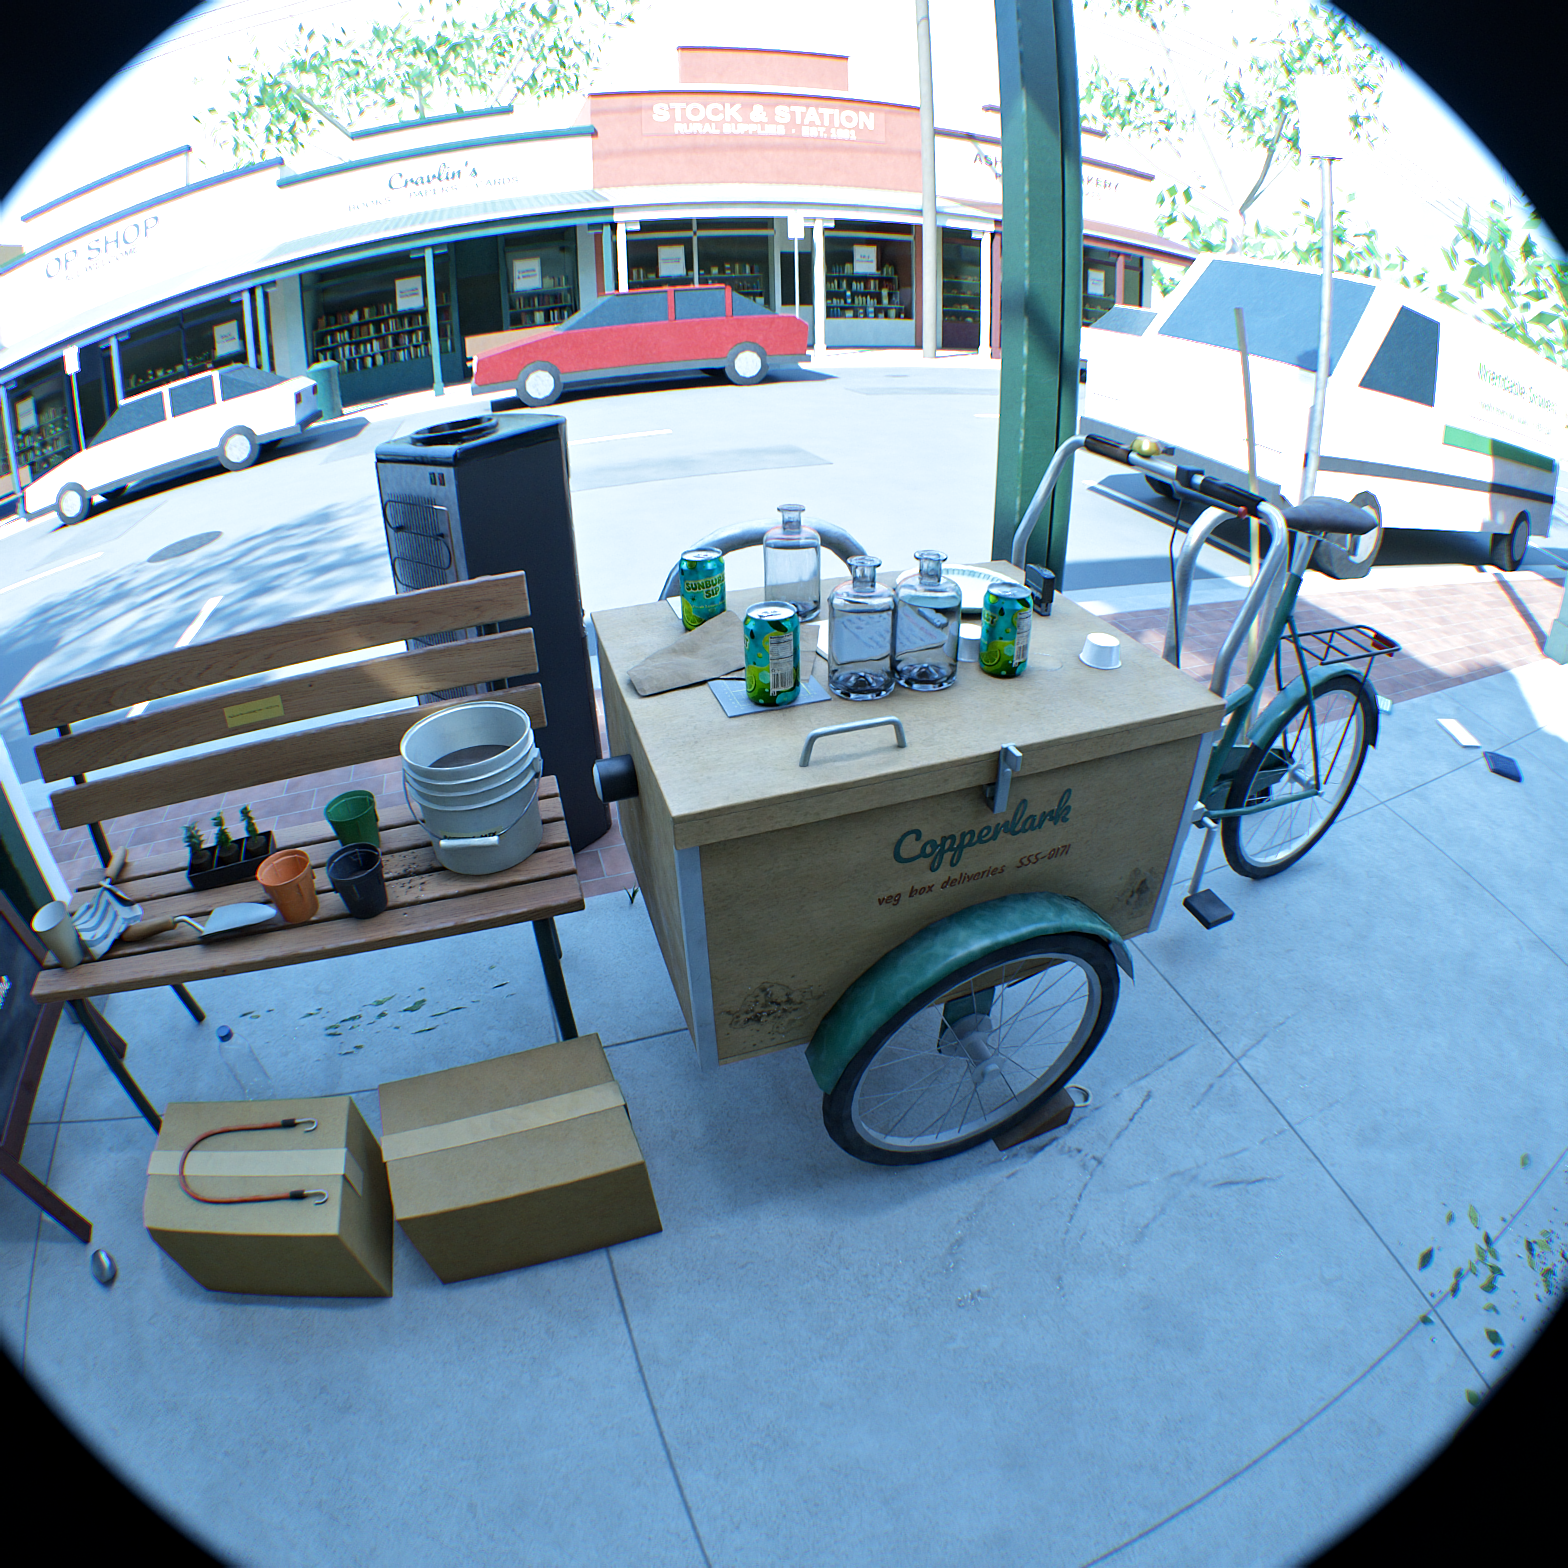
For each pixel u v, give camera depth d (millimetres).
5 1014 1068
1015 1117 1321
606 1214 1135
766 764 948
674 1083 1483
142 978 1032
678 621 1304
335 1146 1084
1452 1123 1181
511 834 1252
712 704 1070
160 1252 1046
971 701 1064
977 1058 1192
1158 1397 894
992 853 1071
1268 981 1597
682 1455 889
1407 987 1514
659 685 1098
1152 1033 1518
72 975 1015
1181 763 1114
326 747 1316
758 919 999
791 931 1026
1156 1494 755
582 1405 951
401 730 1350
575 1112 1172
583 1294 1115
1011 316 1457
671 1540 770
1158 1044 1493
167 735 1206
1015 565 1525
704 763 953
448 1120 1146
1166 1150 1284
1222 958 1672
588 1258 1172
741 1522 797
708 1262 1172
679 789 910
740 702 1066
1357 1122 1248
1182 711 1041
